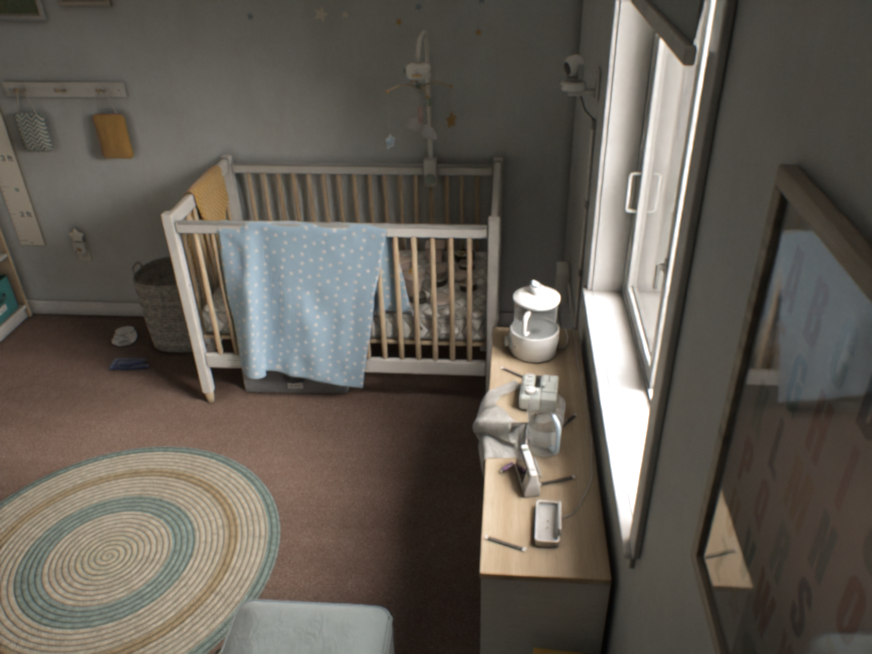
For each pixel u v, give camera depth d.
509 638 1.963
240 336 3.271
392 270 3.116
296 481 3.068
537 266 3.881
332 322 3.239
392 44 3.352
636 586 1.580
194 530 2.842
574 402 2.403
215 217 3.468
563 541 1.909
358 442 3.271
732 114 0.992
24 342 4.021
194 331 3.314
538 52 3.320
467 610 2.521
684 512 1.188
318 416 3.431
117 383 3.682
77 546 2.785
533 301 2.492
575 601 1.865
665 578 1.310
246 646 1.980
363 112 3.525
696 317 1.148
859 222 0.626
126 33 3.420
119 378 3.718
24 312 4.227
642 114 2.206
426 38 3.237
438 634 2.445
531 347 2.552
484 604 1.899
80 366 3.815
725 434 0.927
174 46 3.433
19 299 4.195
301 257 3.078
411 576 2.646
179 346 3.878
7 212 3.961
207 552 2.749
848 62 0.655
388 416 3.422
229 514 2.910
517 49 3.320
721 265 1.022
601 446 2.192
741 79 0.958
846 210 0.651
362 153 3.632
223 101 3.551
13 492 3.043
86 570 2.688
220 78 3.494
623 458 1.816
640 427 1.915
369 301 3.162
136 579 2.650
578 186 3.145
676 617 1.222
